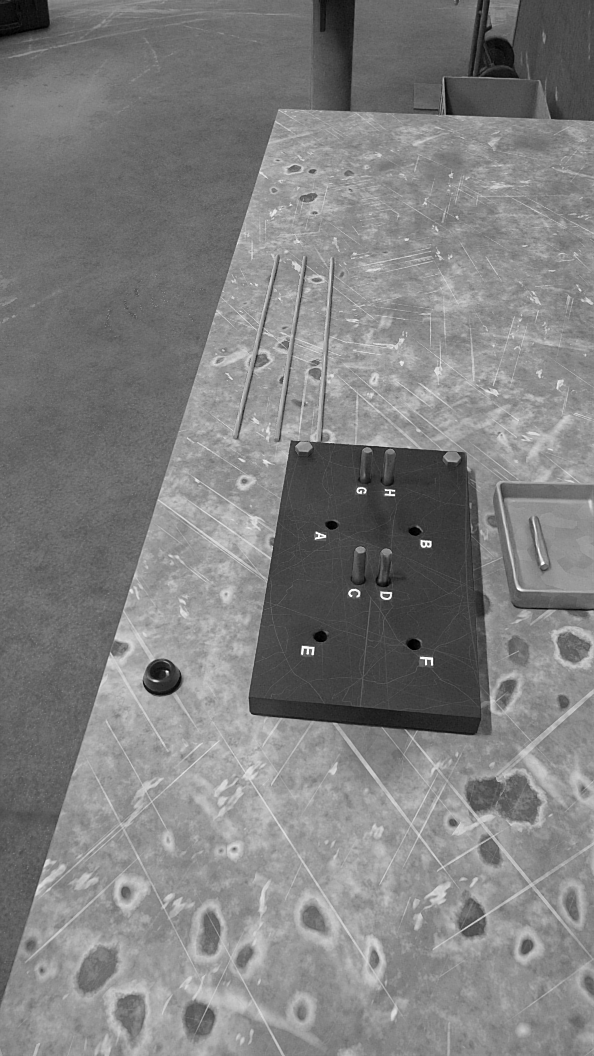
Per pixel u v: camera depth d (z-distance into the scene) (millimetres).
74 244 2732
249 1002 413
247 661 552
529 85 2940
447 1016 408
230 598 588
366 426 718
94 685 1569
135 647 560
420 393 750
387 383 760
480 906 444
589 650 557
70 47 4086
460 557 585
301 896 448
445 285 877
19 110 3528
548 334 814
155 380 2223
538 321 830
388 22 4354
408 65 3904
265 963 425
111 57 3985
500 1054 397
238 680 542
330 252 926
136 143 3291
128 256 2678
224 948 430
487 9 3236
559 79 2848
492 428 716
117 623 1669
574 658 553
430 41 4142
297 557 585
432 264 907
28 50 4056
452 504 622
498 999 413
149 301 2493
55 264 2644
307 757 504
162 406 2147
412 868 458
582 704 529
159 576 602
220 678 543
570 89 2664
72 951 429
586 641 562
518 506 647
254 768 499
